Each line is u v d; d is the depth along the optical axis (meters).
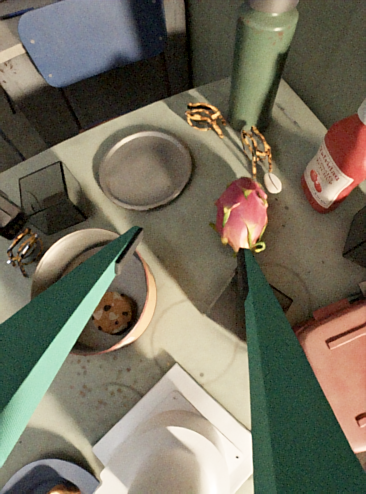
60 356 0.060
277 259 0.405
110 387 0.365
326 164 0.344
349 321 0.288
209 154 0.473
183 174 0.457
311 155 0.458
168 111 0.514
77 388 0.367
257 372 0.060
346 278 0.386
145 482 0.195
